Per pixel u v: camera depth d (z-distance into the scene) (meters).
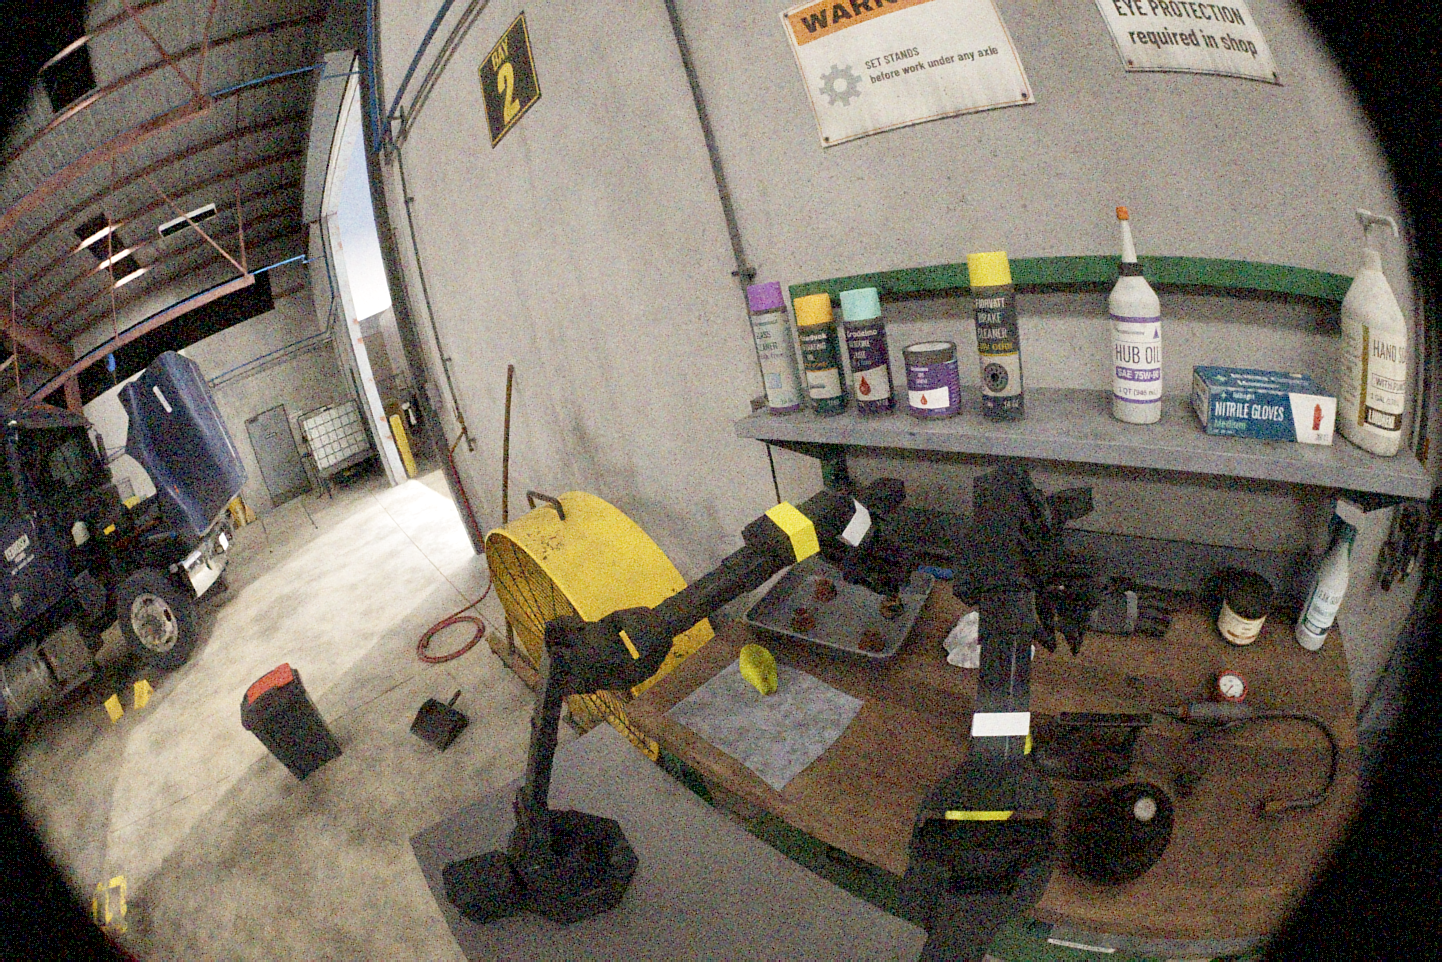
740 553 0.562
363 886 1.029
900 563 0.587
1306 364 0.305
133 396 2.238
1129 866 0.207
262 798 1.357
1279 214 0.263
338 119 3.400
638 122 1.148
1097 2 0.328
